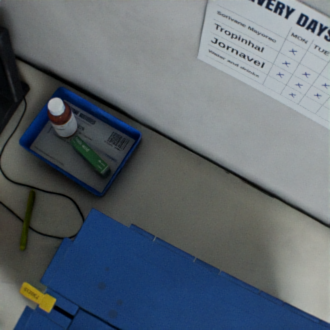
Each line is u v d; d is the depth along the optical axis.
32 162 0.960
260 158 0.836
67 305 0.631
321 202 0.863
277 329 0.632
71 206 0.933
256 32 0.498
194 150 0.996
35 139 0.974
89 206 0.935
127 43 0.701
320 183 0.785
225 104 0.716
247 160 0.880
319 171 0.744
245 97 0.659
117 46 0.730
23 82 0.986
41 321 0.621
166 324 0.629
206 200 0.950
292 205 0.972
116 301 0.637
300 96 0.568
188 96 0.763
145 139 0.987
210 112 0.774
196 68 0.660
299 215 0.947
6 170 0.951
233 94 0.671
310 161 0.729
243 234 0.930
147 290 0.644
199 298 0.643
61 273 0.646
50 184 0.946
